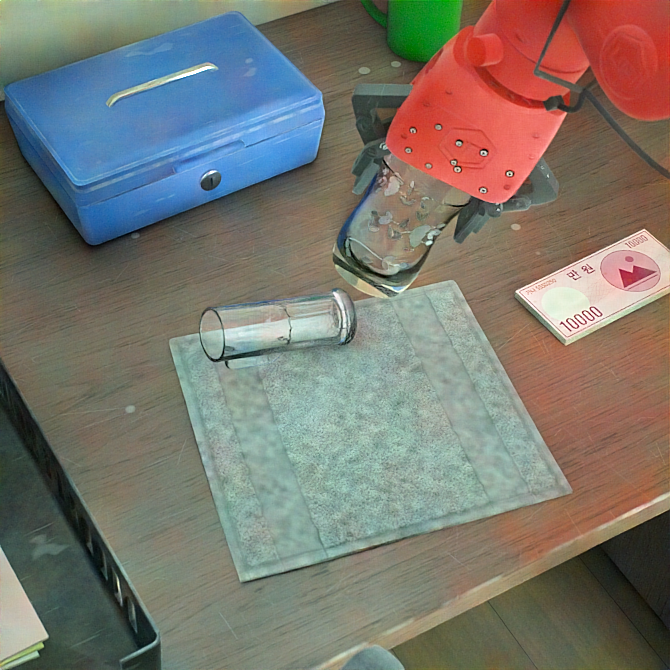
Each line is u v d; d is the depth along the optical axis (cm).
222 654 89.2
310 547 94.7
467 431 102.3
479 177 92.6
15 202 120.3
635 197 122.2
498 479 99.1
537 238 118.1
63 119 115.5
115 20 131.4
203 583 92.9
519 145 89.5
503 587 95.0
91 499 97.7
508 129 88.5
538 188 95.2
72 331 109.4
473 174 92.5
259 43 123.9
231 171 119.0
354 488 98.3
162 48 123.0
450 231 118.6
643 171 124.7
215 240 117.2
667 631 173.7
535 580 178.7
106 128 114.7
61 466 91.7
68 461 100.1
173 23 135.2
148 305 111.6
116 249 116.2
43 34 128.4
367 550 95.0
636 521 99.2
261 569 93.4
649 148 127.1
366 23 140.9
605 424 103.5
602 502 98.3
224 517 96.4
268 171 122.0
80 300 111.8
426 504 97.5
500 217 120.0
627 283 113.3
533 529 96.5
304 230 118.3
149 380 105.8
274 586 92.9
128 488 98.5
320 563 94.2
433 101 88.4
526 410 103.8
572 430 103.0
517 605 176.0
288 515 96.6
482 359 107.5
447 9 131.5
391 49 136.8
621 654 171.2
